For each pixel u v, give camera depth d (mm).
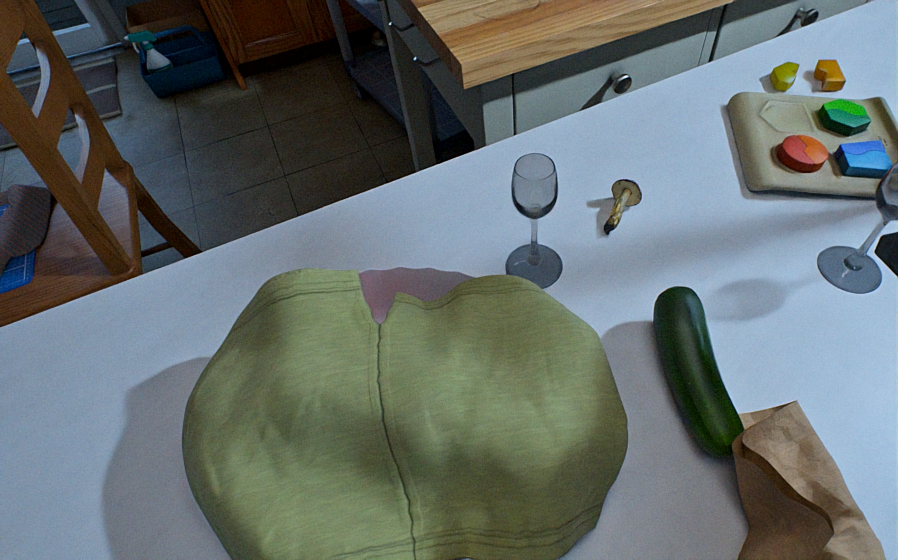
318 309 436
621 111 747
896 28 835
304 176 1907
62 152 2057
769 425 439
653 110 744
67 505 462
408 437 383
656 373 508
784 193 638
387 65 2080
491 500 377
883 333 521
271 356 425
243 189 1882
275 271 606
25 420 512
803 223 609
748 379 499
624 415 416
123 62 2425
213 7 1989
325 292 443
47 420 511
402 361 410
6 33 842
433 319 462
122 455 486
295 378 401
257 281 599
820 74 757
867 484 439
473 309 464
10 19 862
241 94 2229
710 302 552
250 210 1818
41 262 1123
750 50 819
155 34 2161
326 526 381
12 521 457
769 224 611
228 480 395
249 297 586
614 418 410
